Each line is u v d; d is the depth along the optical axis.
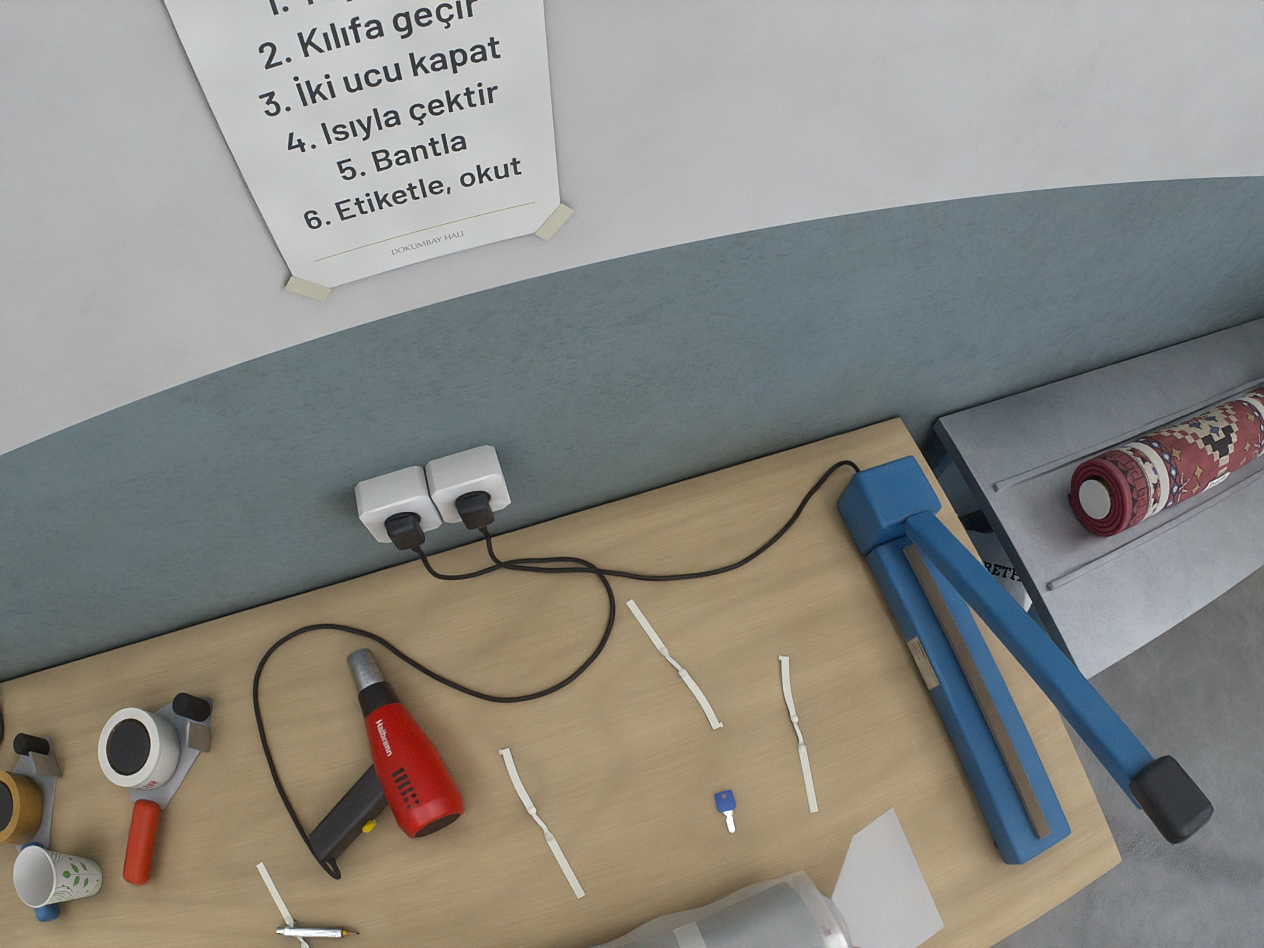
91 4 0.239
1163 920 1.364
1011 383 1.086
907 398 0.996
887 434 1.016
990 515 1.024
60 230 0.339
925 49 0.446
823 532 0.936
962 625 0.820
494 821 0.752
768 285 0.657
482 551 0.917
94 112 0.290
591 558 0.914
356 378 0.576
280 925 0.675
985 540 1.478
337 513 0.752
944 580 0.850
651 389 0.753
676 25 0.385
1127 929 1.364
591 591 0.892
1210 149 0.645
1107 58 0.486
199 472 0.599
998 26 0.437
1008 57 0.468
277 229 0.413
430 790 0.699
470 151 0.419
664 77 0.418
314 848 0.693
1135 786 0.495
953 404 1.077
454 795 0.715
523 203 0.473
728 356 0.745
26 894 0.573
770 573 0.907
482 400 0.669
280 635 0.852
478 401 0.668
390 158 0.401
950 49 0.451
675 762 0.789
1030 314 0.887
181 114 0.318
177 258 0.400
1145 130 0.589
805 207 0.574
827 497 0.962
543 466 0.820
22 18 0.224
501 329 0.590
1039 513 1.010
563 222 0.502
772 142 0.497
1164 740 1.609
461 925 0.691
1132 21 0.448
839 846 0.739
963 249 0.700
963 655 0.793
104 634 0.793
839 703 0.823
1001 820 0.705
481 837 0.742
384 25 0.322
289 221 0.412
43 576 0.632
